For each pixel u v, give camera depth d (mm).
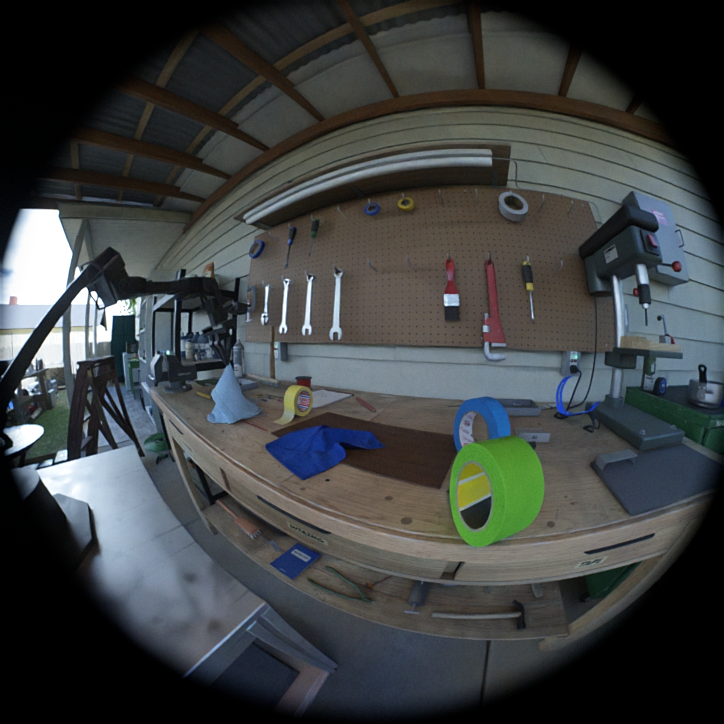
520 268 616
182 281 329
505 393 720
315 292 954
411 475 312
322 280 937
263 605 78
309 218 957
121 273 151
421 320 781
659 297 299
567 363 563
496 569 173
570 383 597
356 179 680
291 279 1009
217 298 464
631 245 187
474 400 333
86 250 717
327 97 684
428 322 772
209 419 463
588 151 326
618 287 315
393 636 282
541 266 577
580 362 570
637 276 211
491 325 629
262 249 1050
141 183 773
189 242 1828
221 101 472
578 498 150
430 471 320
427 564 220
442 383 821
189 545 114
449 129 665
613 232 241
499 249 641
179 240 2056
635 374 418
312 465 340
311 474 312
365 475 321
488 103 487
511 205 588
